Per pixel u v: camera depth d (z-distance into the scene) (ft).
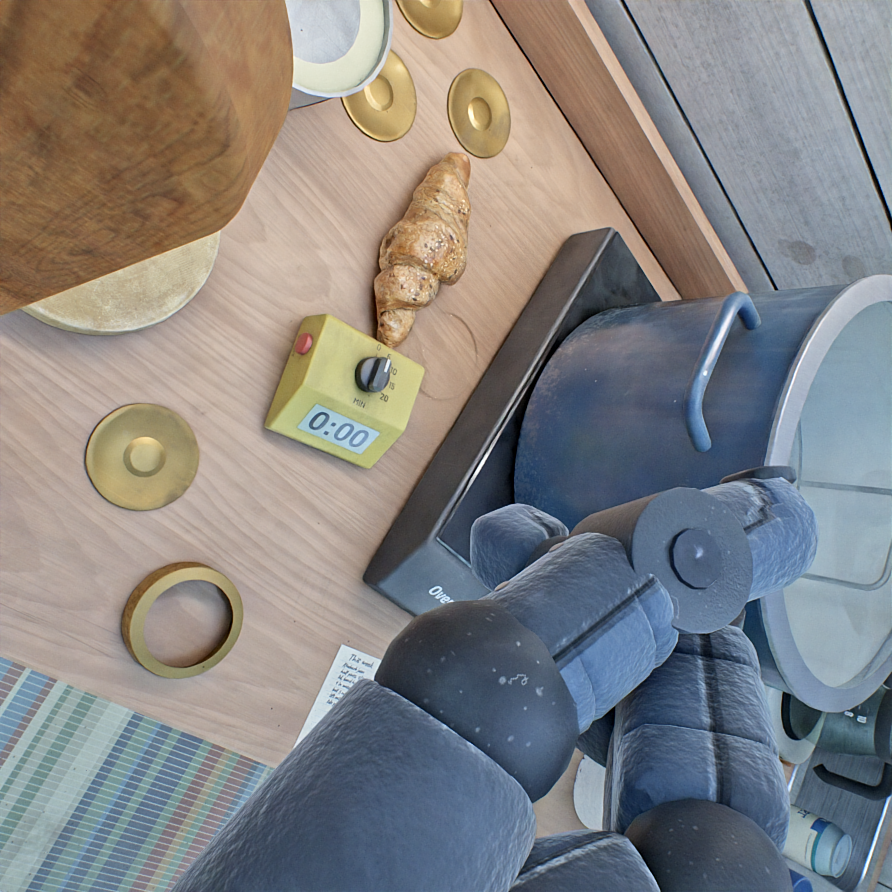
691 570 0.280
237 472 1.650
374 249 1.819
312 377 1.600
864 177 1.962
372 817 0.210
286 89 0.393
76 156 0.431
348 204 1.761
